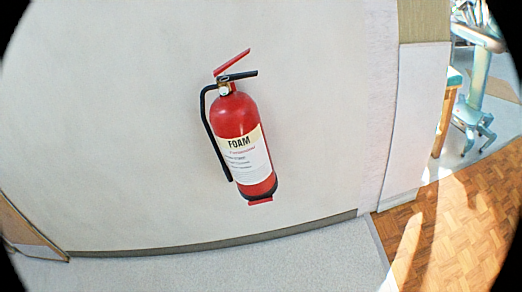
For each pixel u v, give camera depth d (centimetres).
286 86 79.9
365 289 104.0
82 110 75.0
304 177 109.4
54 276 139.2
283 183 110.5
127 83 72.0
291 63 74.7
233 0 60.0
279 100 83.2
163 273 136.9
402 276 101.7
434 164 147.3
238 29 66.0
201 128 87.3
